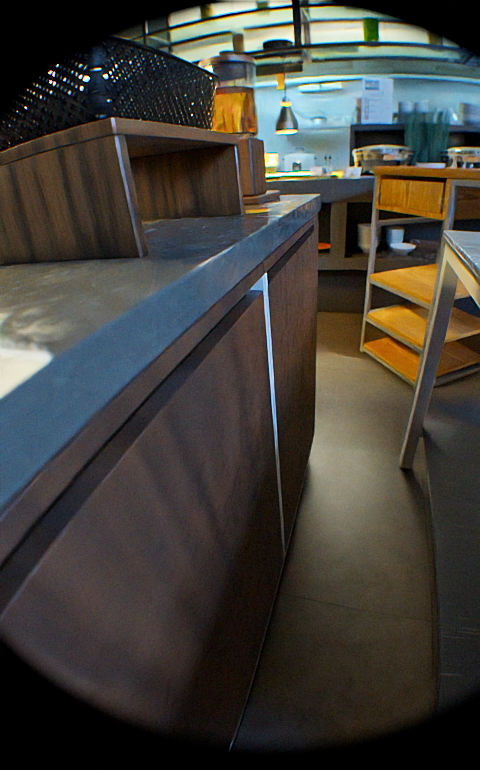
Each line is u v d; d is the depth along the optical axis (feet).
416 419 3.496
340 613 2.687
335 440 4.472
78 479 0.598
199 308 0.882
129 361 0.629
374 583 2.884
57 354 0.478
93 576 0.574
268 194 2.373
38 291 0.783
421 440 4.377
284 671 2.332
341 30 6.932
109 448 0.666
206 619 1.146
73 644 0.516
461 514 2.603
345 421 4.783
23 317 0.631
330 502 3.662
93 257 1.040
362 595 2.802
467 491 2.786
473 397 5.075
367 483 3.849
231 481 1.286
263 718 2.045
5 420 0.392
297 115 13.794
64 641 0.495
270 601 2.367
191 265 0.872
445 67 10.836
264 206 2.074
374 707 2.054
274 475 2.053
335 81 12.416
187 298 0.817
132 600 0.697
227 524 1.286
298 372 2.543
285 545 2.770
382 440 4.423
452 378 5.467
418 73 11.481
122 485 0.649
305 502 3.681
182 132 1.107
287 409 2.256
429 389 3.258
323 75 12.329
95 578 0.579
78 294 0.727
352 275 7.591
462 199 3.823
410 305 6.186
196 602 1.048
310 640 2.520
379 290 7.624
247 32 7.405
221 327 1.140
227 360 1.126
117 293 0.708
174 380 0.871
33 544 0.482
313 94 13.164
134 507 0.692
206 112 1.398
